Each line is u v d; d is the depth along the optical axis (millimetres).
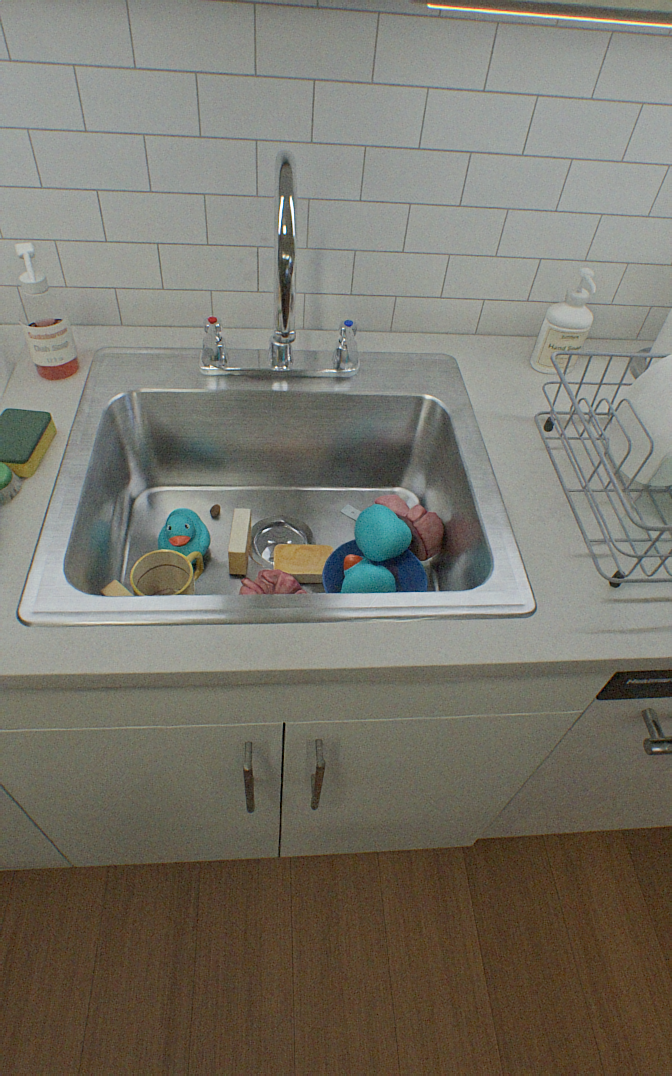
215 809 1035
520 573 766
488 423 956
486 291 1059
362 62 808
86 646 665
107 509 907
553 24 791
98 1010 1172
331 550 984
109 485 922
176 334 1051
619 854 1418
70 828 1062
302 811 1071
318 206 939
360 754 902
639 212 975
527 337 1123
